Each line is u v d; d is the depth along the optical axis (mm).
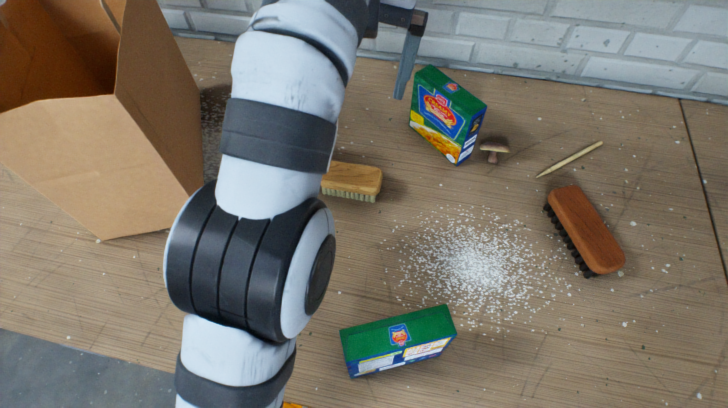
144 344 572
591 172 704
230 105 171
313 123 171
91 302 607
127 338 577
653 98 792
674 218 652
